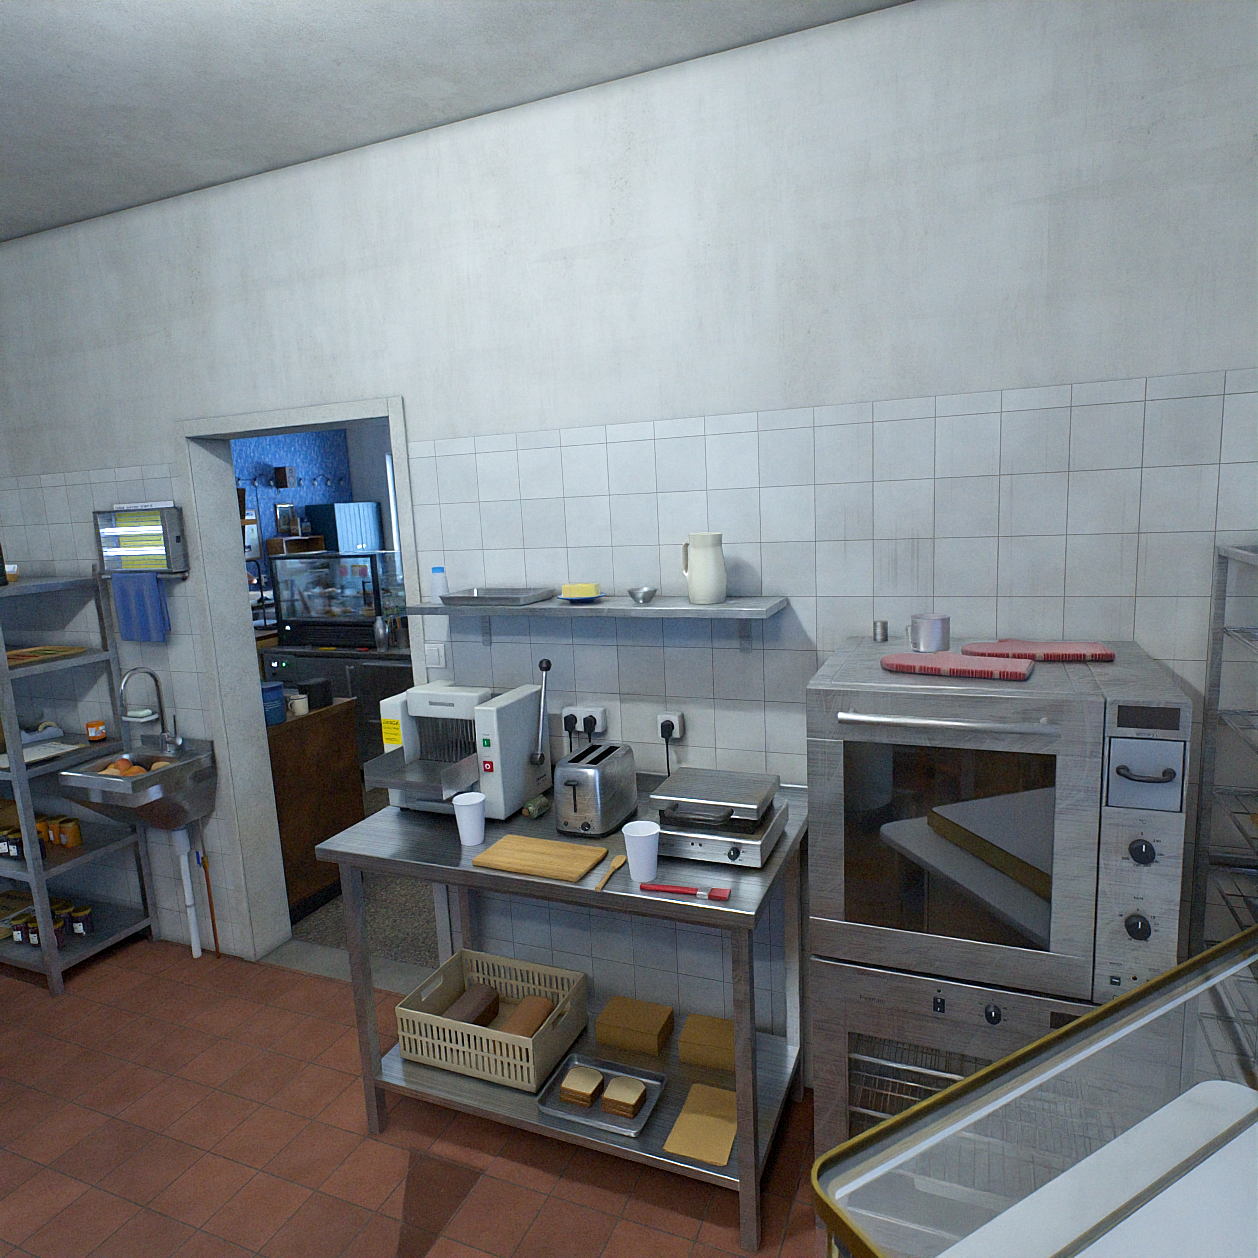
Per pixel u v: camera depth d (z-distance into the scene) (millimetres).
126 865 3614
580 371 2416
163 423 3092
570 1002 2470
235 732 3275
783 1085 2278
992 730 1489
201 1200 2213
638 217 2275
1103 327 1903
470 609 2412
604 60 2134
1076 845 1523
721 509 2320
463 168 2452
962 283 1999
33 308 3258
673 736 2447
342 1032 2897
